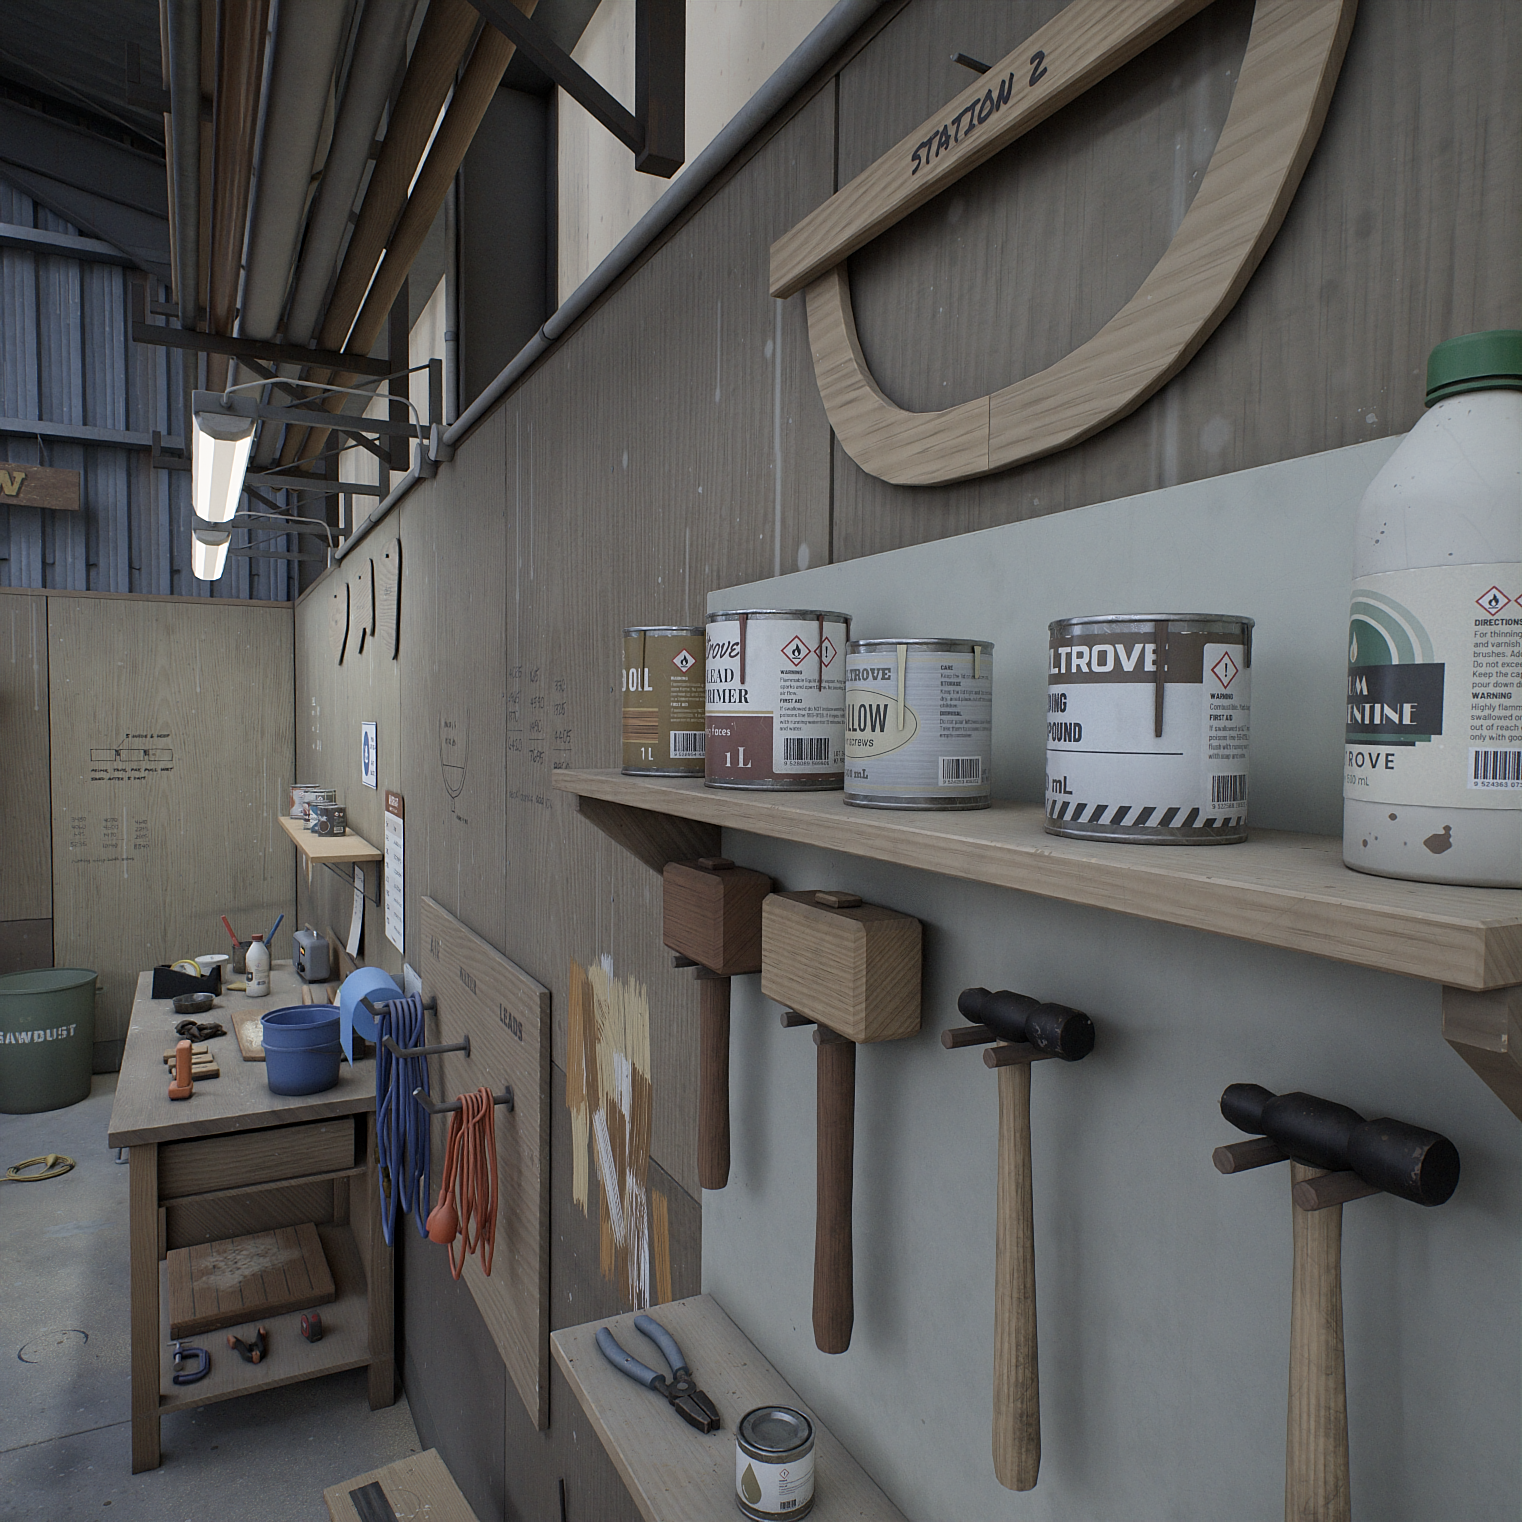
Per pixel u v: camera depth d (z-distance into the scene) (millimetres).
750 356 1101
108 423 5739
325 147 2239
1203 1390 593
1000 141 720
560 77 1356
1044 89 671
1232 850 456
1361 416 530
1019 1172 653
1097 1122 660
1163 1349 617
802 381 1008
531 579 1818
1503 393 369
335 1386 3068
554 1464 1753
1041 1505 708
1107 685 478
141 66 5102
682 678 938
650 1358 1045
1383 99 519
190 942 5808
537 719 1796
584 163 2269
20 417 5569
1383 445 498
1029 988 712
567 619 1647
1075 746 491
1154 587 616
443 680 2464
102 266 5698
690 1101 1256
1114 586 642
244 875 5909
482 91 1805
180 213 2261
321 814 3658
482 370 2411
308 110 1866
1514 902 332
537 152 2444
